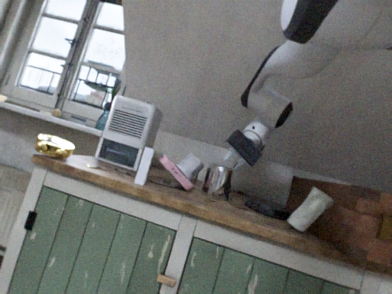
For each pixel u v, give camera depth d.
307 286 0.433
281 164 1.017
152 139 0.753
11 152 1.159
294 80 0.766
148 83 0.938
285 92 0.801
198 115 0.972
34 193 0.510
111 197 0.492
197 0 0.693
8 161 1.156
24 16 1.295
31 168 1.139
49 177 0.512
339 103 0.773
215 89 0.871
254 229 0.435
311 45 0.379
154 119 0.706
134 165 0.673
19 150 1.156
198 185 0.816
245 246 0.453
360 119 0.789
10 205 0.993
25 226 0.502
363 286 0.423
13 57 1.290
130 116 0.690
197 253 0.460
